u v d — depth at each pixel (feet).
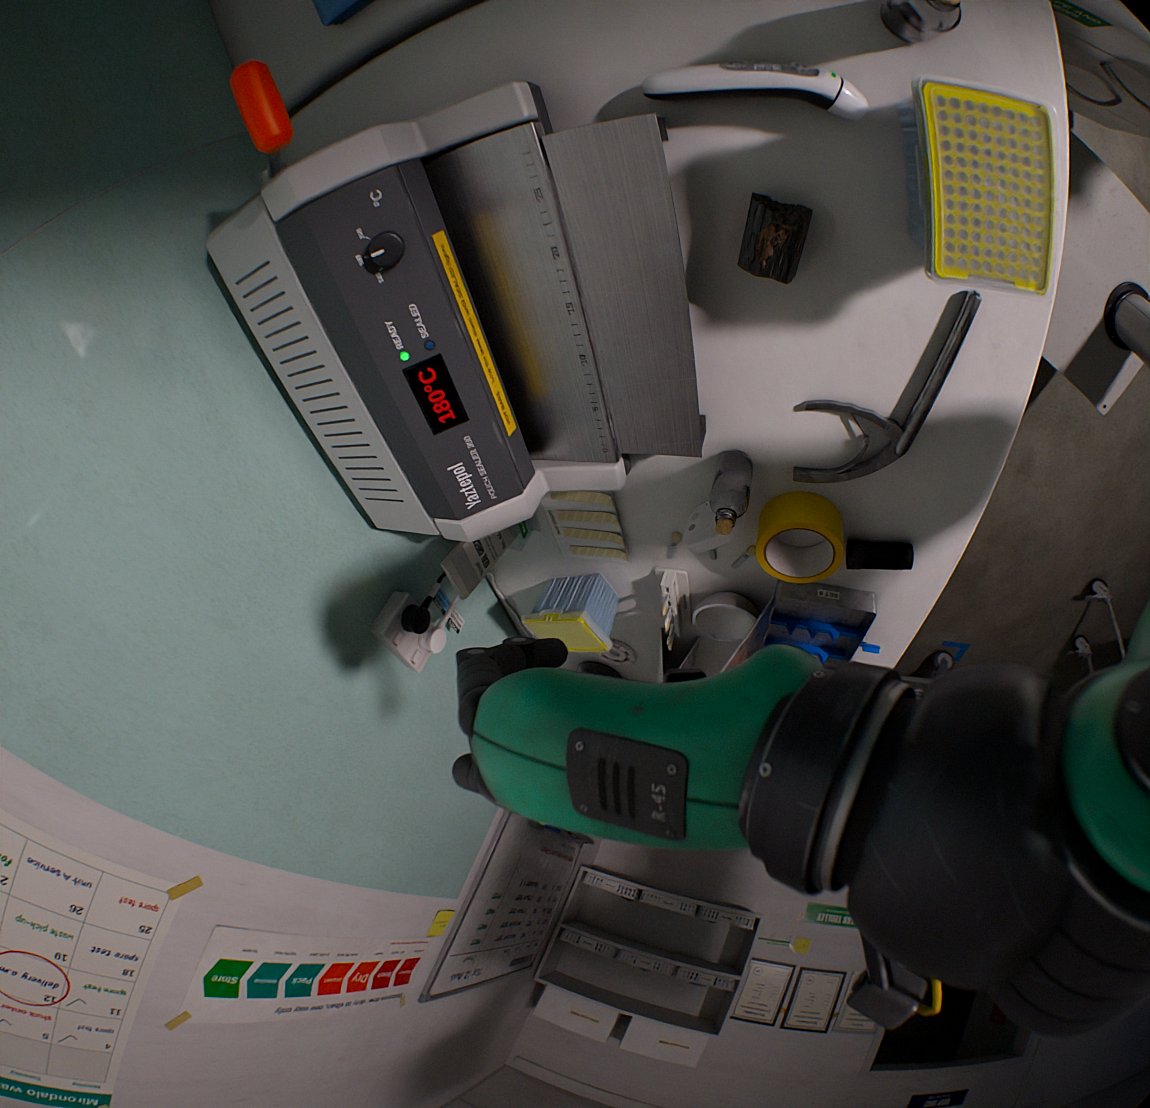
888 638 1.854
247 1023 1.165
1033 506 3.318
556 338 1.233
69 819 0.742
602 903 6.065
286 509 1.535
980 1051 2.807
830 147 0.658
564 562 2.388
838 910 4.932
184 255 0.931
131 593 1.013
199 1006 0.970
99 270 0.694
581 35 0.619
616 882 5.519
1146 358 0.971
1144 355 0.981
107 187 0.591
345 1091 1.618
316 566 1.699
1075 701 0.171
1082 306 1.333
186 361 1.061
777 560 1.640
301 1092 1.288
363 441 1.388
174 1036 0.784
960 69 0.322
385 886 2.172
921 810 0.195
